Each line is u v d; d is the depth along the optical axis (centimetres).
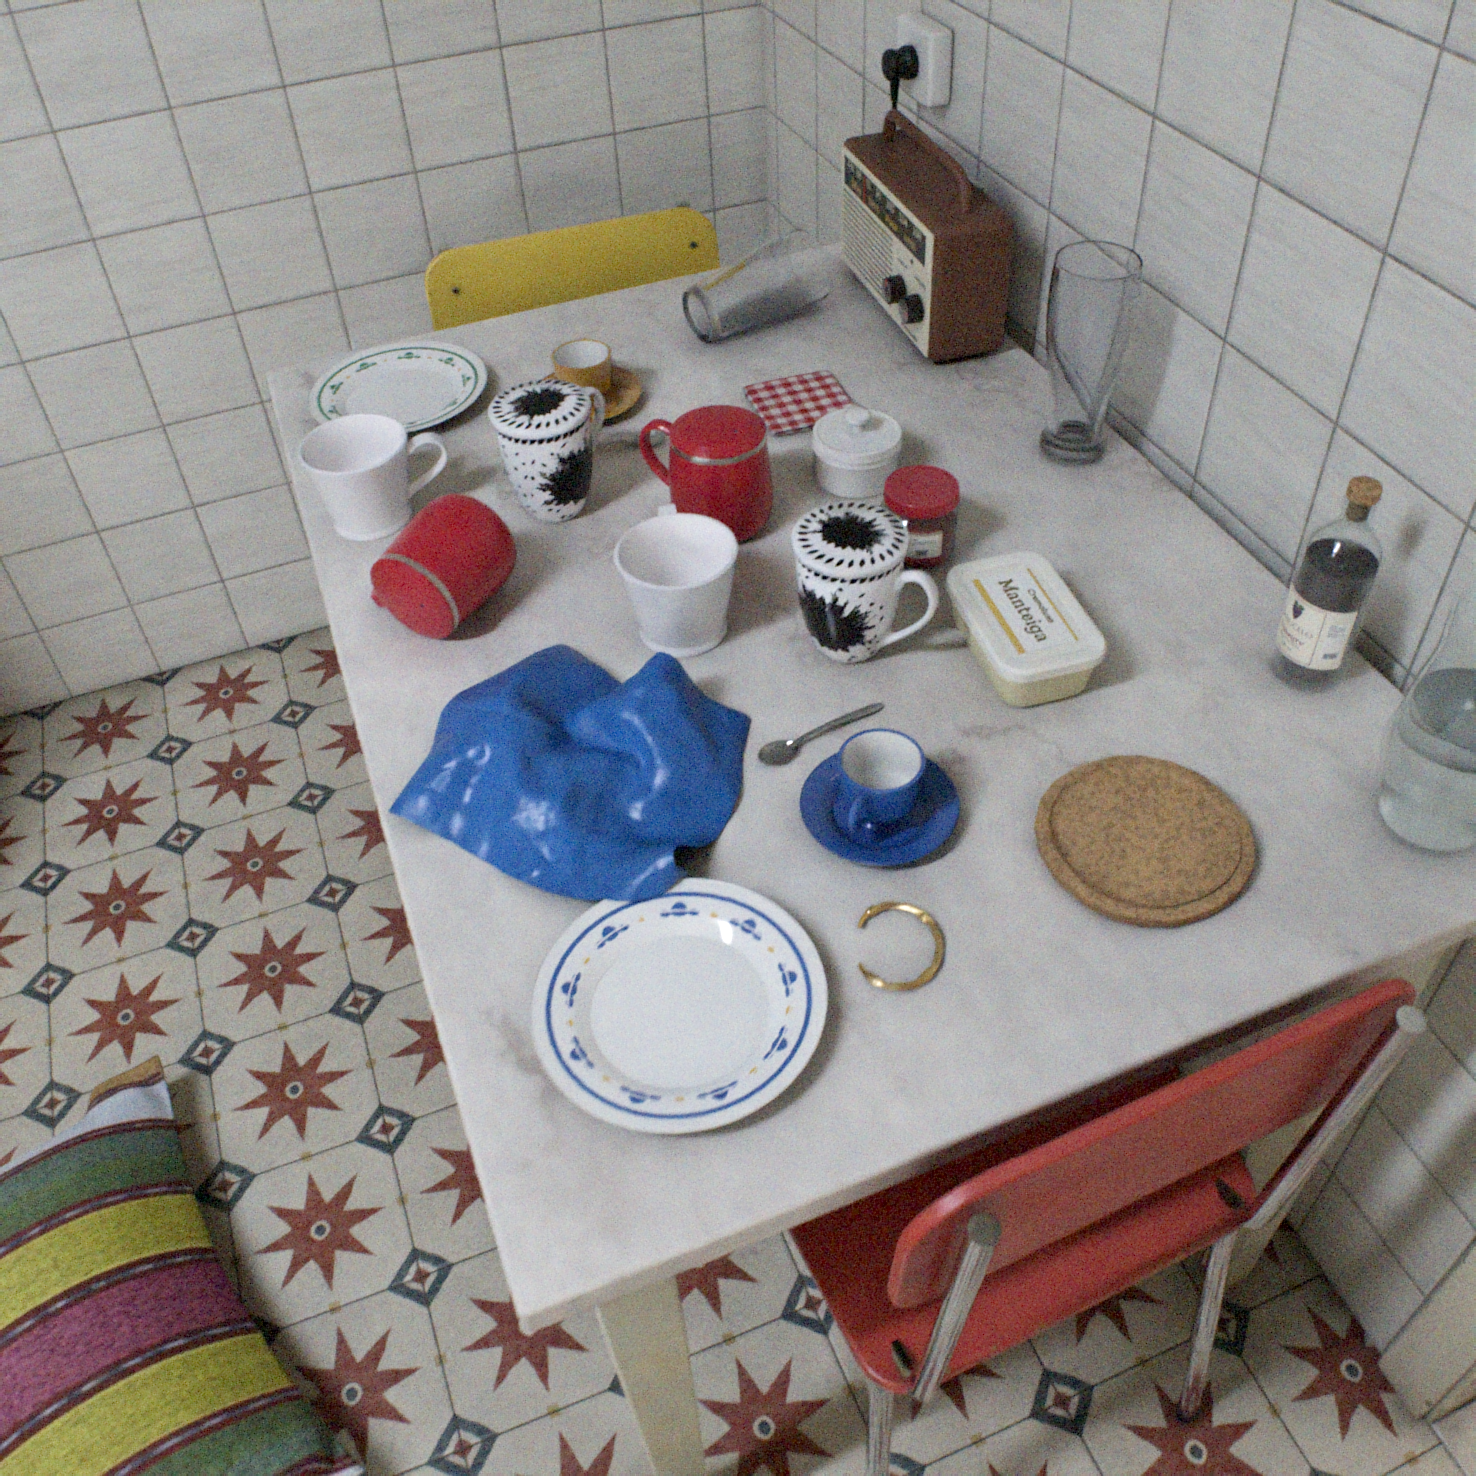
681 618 107.1
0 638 210.4
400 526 125.0
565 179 198.4
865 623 104.9
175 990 179.6
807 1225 106.9
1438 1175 122.9
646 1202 77.3
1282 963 87.5
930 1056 83.6
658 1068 83.0
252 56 171.1
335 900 190.0
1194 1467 133.3
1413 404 99.6
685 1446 110.6
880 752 97.2
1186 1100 76.4
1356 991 106.2
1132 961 88.1
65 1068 171.2
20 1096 168.3
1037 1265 103.9
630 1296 86.2
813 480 128.7
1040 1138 111.6
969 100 146.5
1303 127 101.5
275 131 178.3
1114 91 122.1
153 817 202.5
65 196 173.1
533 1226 76.4
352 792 204.9
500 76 185.1
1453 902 90.5
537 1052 82.6
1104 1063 82.8
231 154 178.0
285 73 174.1
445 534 109.6
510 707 100.2
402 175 188.8
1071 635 104.1
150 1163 151.0
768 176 209.4
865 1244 105.6
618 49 188.9
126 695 222.5
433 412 139.1
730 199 210.8
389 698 108.7
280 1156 161.7
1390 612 108.5
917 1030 85.0
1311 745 101.6
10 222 172.4
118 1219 143.1
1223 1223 105.7
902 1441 136.4
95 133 169.6
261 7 167.8
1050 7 127.3
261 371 199.4
